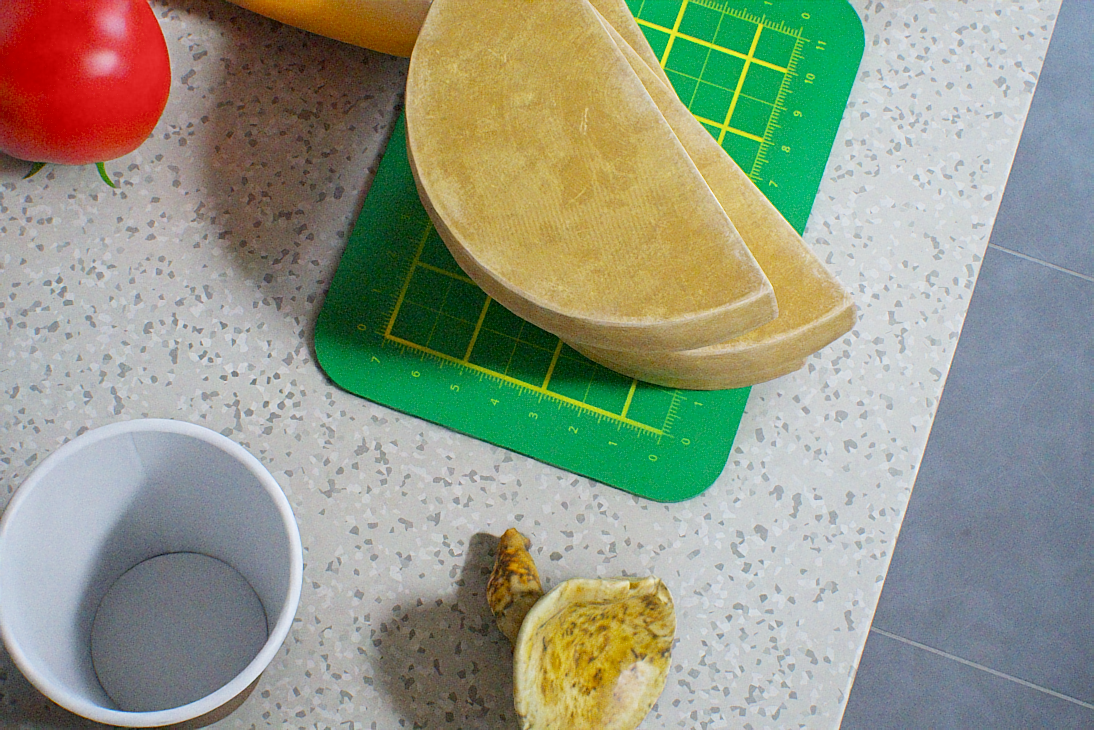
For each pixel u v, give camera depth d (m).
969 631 1.633
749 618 0.701
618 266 0.643
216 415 0.714
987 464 1.672
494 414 0.714
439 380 0.717
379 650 0.693
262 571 0.667
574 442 0.713
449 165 0.658
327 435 0.713
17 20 0.681
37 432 0.710
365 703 0.688
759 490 0.713
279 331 0.723
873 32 0.764
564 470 0.713
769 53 0.757
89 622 0.682
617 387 0.719
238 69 0.751
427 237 0.732
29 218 0.732
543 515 0.708
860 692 1.616
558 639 0.661
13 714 0.683
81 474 0.626
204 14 0.756
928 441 1.676
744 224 0.674
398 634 0.695
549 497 0.710
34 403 0.713
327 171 0.741
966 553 1.651
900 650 1.627
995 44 0.765
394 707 0.688
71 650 0.660
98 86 0.681
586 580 0.650
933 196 0.747
